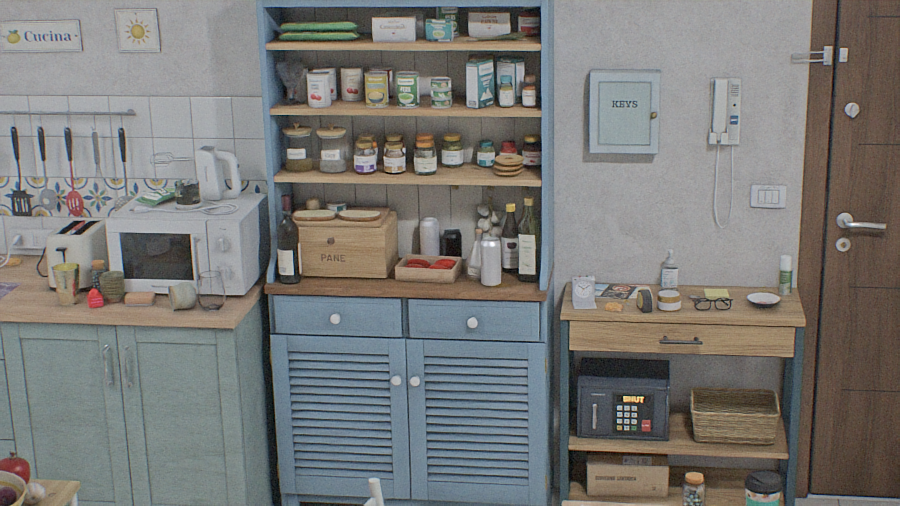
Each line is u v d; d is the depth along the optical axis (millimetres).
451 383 4786
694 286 4893
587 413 4838
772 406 5017
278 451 4948
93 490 4830
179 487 4778
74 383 4714
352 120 4894
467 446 4842
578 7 4688
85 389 4715
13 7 4969
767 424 4742
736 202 4812
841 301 4865
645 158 4810
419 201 4948
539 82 4759
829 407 4988
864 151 4698
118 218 4709
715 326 4615
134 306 4674
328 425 4891
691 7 4636
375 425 4869
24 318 4637
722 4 4619
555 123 4818
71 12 4944
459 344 4727
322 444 4927
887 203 4739
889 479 5038
